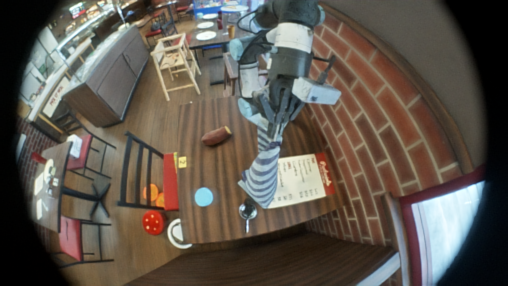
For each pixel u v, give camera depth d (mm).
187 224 512
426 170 225
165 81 2016
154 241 985
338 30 460
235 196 586
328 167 662
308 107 879
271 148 307
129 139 636
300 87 171
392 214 314
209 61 2276
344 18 392
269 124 276
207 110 801
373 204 435
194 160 655
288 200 581
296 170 648
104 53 1119
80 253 444
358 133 508
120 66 1435
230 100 843
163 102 1794
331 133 694
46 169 462
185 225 509
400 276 197
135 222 1043
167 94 1719
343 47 471
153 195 1160
